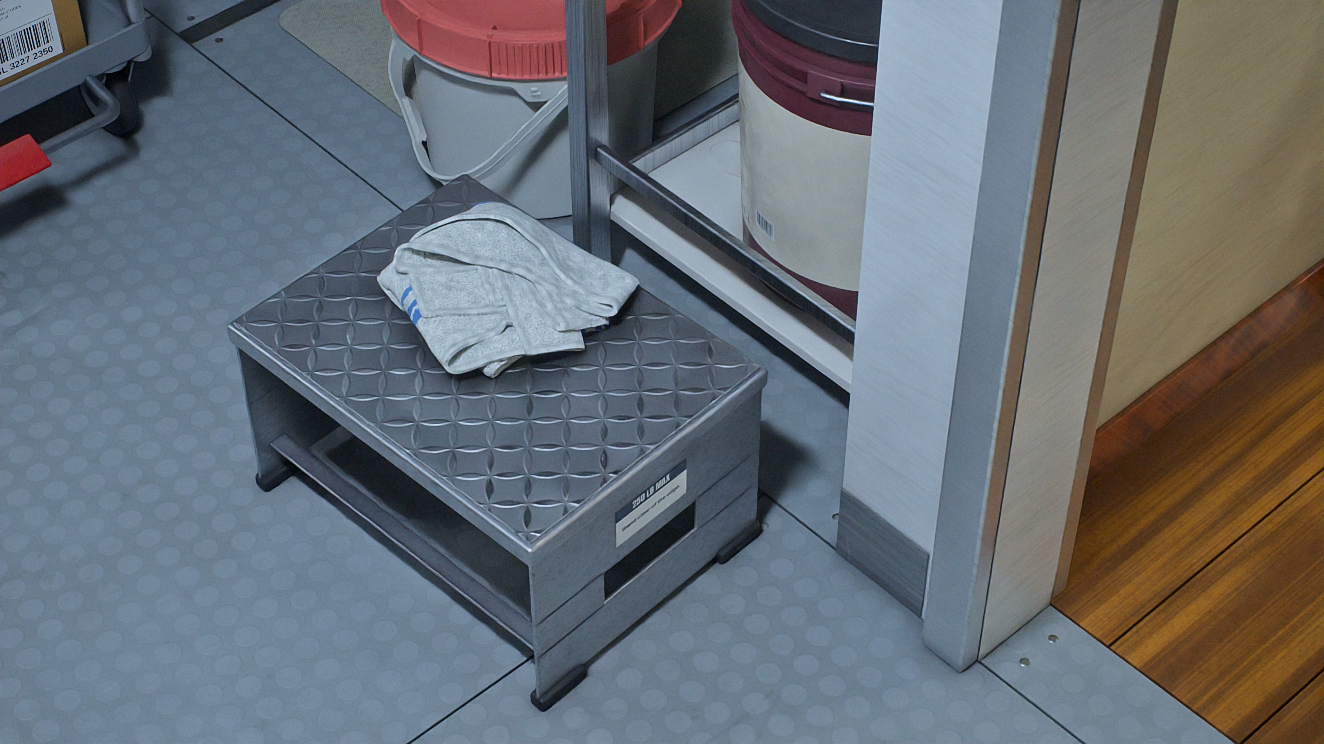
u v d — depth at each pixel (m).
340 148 2.639
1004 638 2.133
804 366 2.388
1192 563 2.199
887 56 1.788
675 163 2.464
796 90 2.103
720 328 2.429
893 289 1.933
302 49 2.771
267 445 2.238
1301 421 2.332
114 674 2.107
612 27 2.357
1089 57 1.650
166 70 2.743
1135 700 2.085
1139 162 1.797
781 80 2.100
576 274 2.115
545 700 2.067
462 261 2.116
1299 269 2.375
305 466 2.216
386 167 2.615
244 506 2.252
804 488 2.268
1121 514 2.244
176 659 2.119
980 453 1.910
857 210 2.171
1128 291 2.110
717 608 2.161
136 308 2.451
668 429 2.014
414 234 2.195
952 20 1.710
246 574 2.191
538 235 2.117
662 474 2.030
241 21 2.811
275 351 2.083
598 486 1.966
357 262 2.167
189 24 2.807
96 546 2.216
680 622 2.149
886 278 1.933
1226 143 2.086
